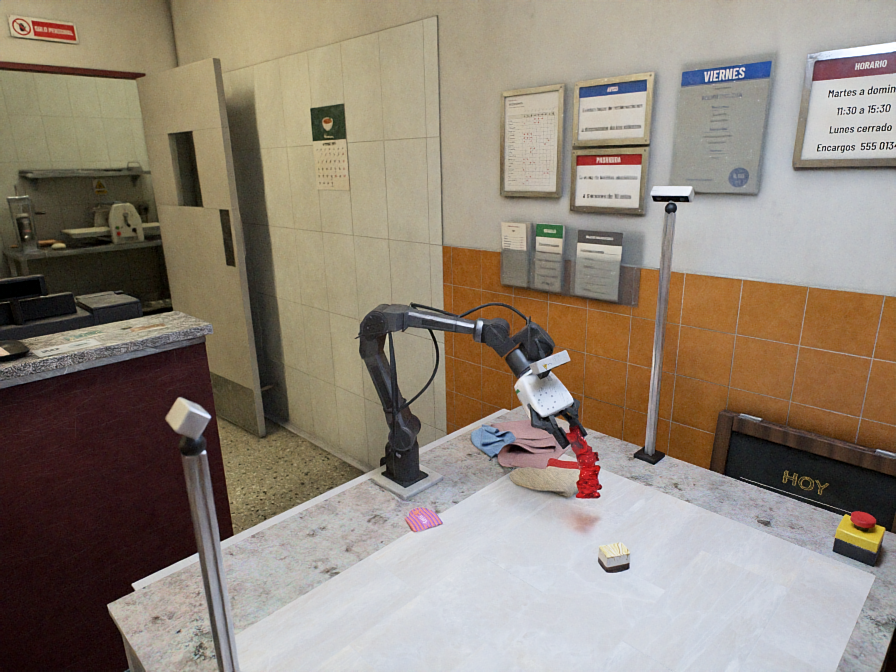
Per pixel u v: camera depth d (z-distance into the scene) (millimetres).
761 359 1505
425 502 1349
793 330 1437
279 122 2846
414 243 2348
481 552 1169
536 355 1260
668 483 1404
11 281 1571
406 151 2263
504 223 1946
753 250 1468
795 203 1380
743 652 919
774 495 1344
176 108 3106
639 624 979
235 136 3182
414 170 2255
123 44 3277
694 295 1592
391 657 925
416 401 2565
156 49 3400
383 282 2545
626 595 1045
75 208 5559
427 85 2111
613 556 1096
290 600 1054
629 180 1642
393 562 1146
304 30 2559
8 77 5025
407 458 1392
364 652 936
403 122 2240
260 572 1129
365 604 1038
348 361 2880
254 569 1138
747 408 1558
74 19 3095
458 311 2255
